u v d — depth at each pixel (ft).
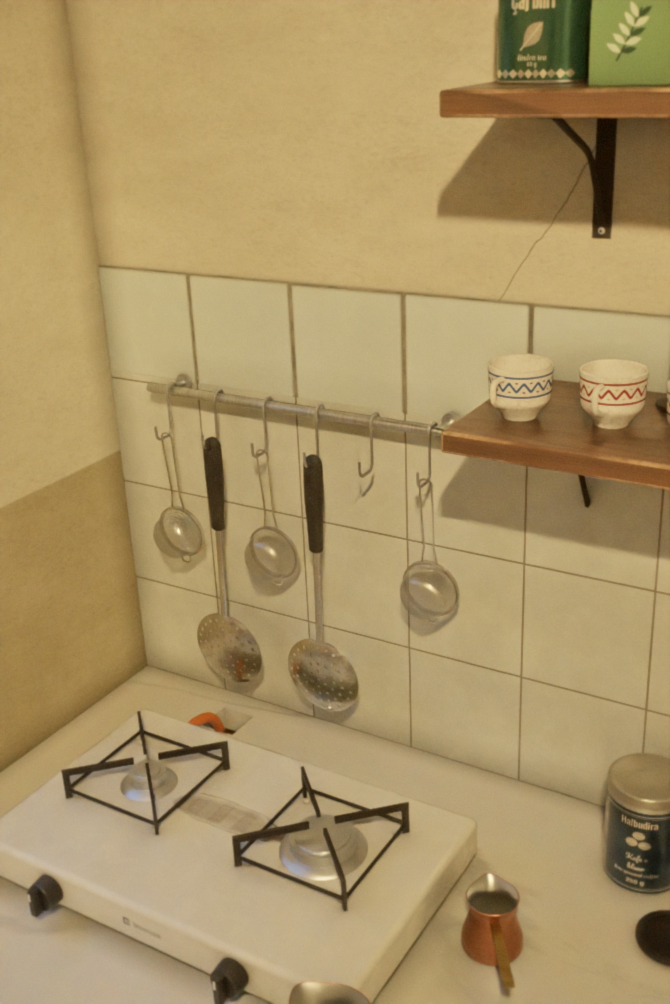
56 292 4.628
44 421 4.693
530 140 3.651
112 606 5.269
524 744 4.524
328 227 4.161
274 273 4.359
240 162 4.257
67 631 5.033
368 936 3.570
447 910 3.956
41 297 4.562
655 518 3.881
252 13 4.008
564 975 3.667
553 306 3.807
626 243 3.607
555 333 3.831
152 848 3.998
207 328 4.612
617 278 3.663
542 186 3.684
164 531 4.797
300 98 4.029
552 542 4.126
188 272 4.577
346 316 4.242
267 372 4.532
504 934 3.689
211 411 4.760
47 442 4.728
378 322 4.179
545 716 4.421
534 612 4.275
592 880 4.061
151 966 3.779
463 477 4.226
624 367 3.471
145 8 4.233
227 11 4.057
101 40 4.389
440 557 4.411
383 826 4.053
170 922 3.673
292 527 4.755
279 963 3.484
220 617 4.868
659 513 3.866
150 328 4.774
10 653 4.753
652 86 2.831
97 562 5.126
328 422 4.461
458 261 3.937
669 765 3.998
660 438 3.319
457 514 4.299
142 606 5.430
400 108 3.845
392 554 4.529
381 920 3.631
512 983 3.315
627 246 3.608
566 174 3.629
